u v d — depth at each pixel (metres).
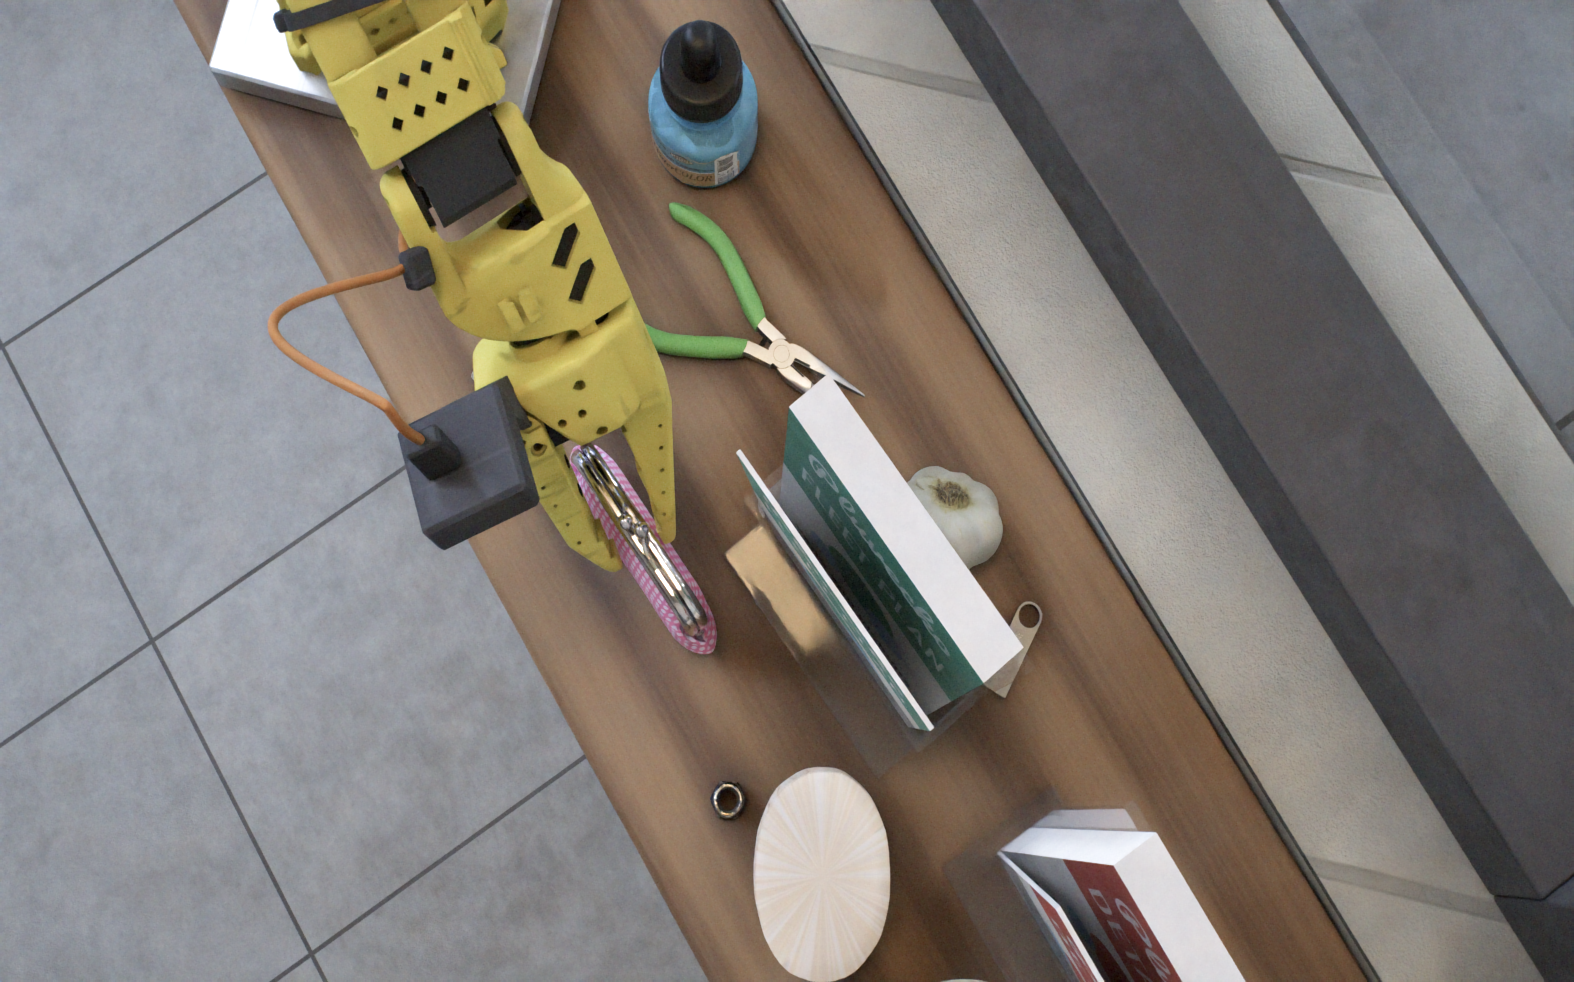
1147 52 0.678
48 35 1.519
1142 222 0.666
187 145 1.502
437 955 1.382
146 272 1.481
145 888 1.389
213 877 1.391
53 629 1.425
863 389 0.697
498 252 0.527
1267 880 0.664
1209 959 0.450
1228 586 0.686
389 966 1.380
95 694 1.416
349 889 1.391
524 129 0.513
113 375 1.465
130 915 1.385
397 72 0.491
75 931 1.382
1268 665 0.681
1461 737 0.632
